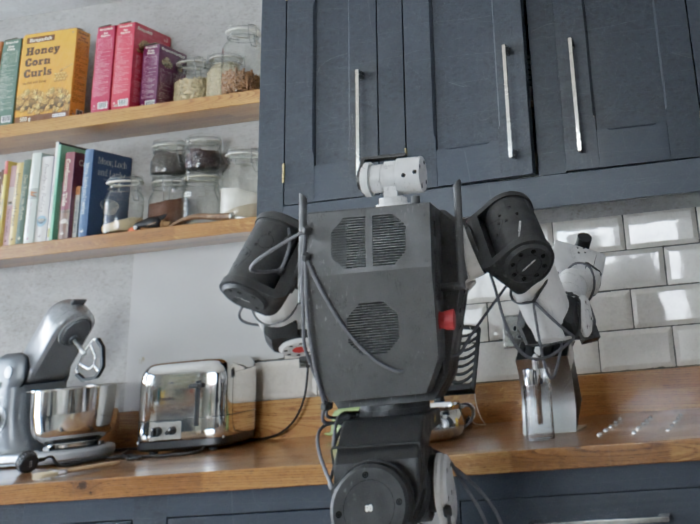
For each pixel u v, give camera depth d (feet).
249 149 9.066
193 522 6.427
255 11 9.926
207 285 9.077
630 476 5.963
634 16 7.895
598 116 7.667
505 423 7.932
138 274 9.259
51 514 6.646
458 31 8.137
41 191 9.067
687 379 7.883
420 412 4.939
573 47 7.835
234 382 8.117
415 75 8.113
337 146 8.101
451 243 5.145
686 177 7.384
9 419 8.120
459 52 8.073
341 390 4.690
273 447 7.660
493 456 6.090
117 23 10.234
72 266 9.433
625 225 8.418
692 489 5.868
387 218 4.830
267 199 8.048
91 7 10.370
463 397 8.207
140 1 10.262
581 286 6.330
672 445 5.894
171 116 9.063
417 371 4.699
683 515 5.833
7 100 9.455
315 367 4.663
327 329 4.715
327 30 8.474
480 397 8.178
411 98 8.060
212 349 8.866
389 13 8.367
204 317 8.982
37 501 6.612
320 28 8.495
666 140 7.491
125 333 9.094
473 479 6.148
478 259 5.200
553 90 7.830
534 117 7.795
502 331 8.342
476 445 6.539
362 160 5.666
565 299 5.678
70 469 6.962
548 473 6.066
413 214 4.834
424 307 4.726
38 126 9.243
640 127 7.557
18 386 8.221
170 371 8.086
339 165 8.011
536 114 7.795
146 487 6.486
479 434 7.242
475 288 8.509
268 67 8.446
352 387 4.691
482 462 6.092
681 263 8.212
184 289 9.112
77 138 9.593
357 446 4.582
